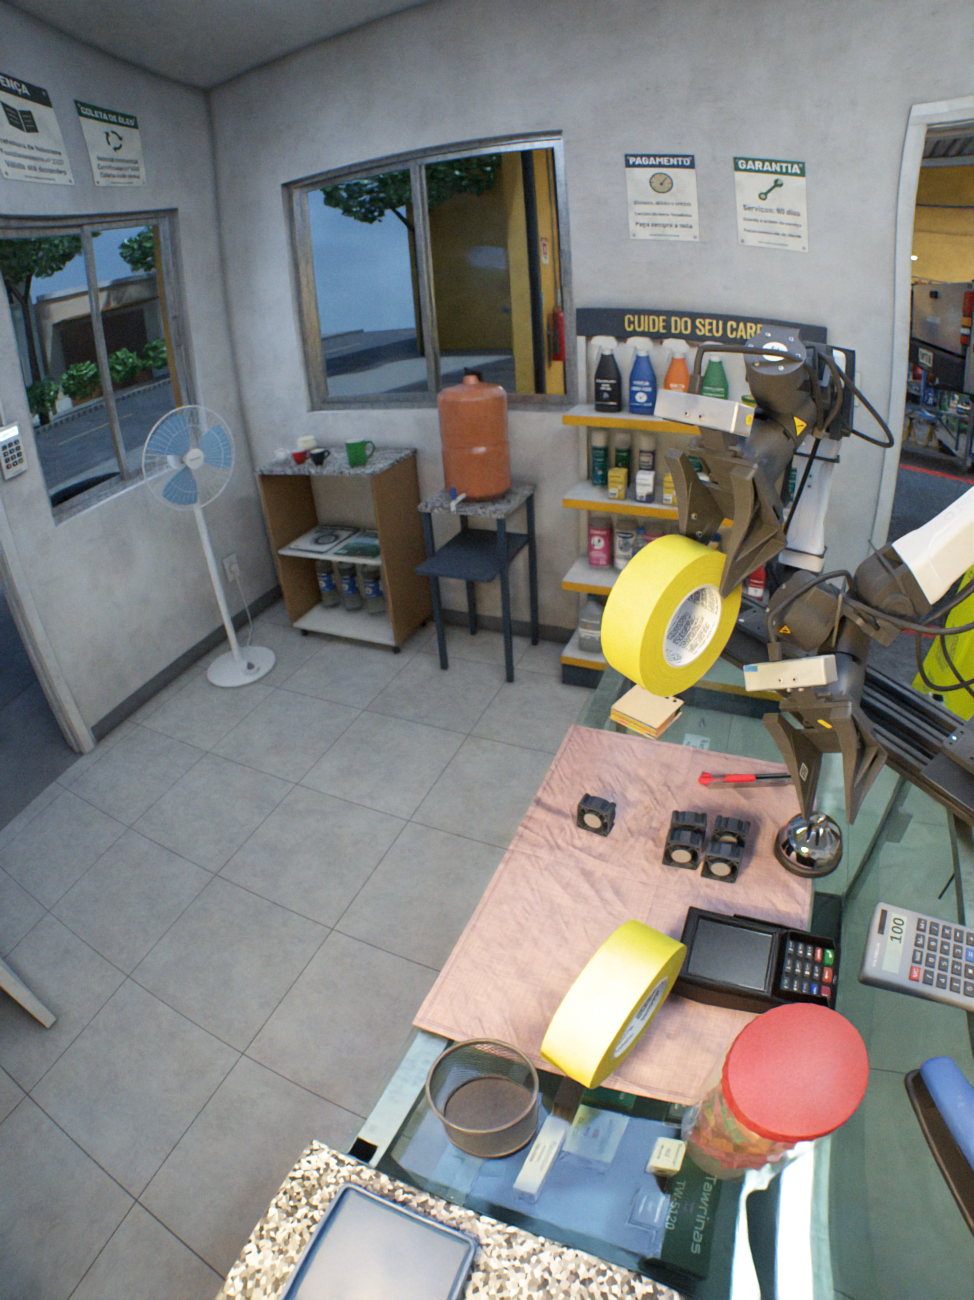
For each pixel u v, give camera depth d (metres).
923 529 0.542
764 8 1.260
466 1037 0.514
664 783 0.780
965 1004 0.438
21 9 1.379
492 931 0.616
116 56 1.618
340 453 2.631
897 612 0.547
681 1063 0.469
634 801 0.758
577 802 0.765
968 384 2.602
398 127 1.854
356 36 1.674
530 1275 0.322
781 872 0.640
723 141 1.512
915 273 8.976
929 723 0.805
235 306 2.547
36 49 1.431
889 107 1.268
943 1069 0.370
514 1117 0.440
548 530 2.557
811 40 1.258
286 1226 0.351
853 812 0.549
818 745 0.618
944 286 2.776
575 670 2.497
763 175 1.526
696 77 1.418
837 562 2.130
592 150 1.695
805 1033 0.338
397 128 1.857
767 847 0.674
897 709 0.809
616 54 1.459
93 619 2.275
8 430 1.704
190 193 2.113
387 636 2.804
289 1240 0.342
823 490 0.794
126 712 2.500
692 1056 0.474
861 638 0.593
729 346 0.477
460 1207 0.369
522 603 2.789
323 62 1.765
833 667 0.519
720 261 1.762
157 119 1.821
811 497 0.807
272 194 2.174
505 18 1.498
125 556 2.380
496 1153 0.410
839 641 0.597
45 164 1.521
